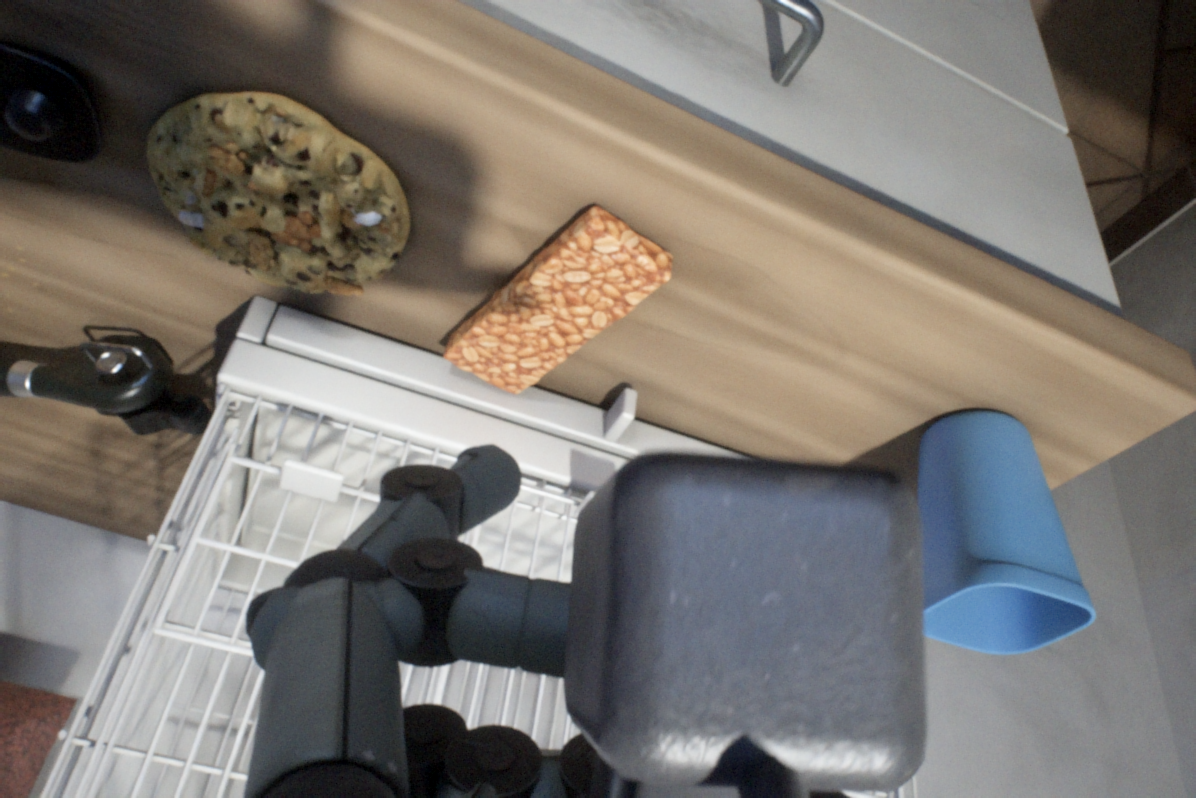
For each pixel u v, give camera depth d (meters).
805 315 0.397
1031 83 0.566
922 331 0.397
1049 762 0.955
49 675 0.619
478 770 0.160
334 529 0.606
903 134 0.463
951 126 0.490
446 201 0.367
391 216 0.360
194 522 0.363
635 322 0.413
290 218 0.361
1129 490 1.231
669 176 0.343
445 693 0.725
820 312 0.394
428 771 0.162
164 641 0.465
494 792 0.156
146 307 0.446
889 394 0.435
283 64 0.324
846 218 0.366
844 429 0.462
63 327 0.468
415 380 0.430
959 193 0.456
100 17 0.316
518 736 0.169
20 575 0.642
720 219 0.358
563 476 0.438
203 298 0.436
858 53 0.487
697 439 0.484
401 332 0.439
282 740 0.113
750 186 0.350
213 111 0.332
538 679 0.764
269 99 0.330
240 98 0.331
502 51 0.327
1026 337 0.392
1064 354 0.398
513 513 0.414
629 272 0.365
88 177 0.379
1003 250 0.446
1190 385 0.416
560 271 0.370
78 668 0.628
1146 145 1.299
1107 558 1.169
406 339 0.443
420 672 0.725
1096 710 1.023
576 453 0.448
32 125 0.335
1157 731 1.048
